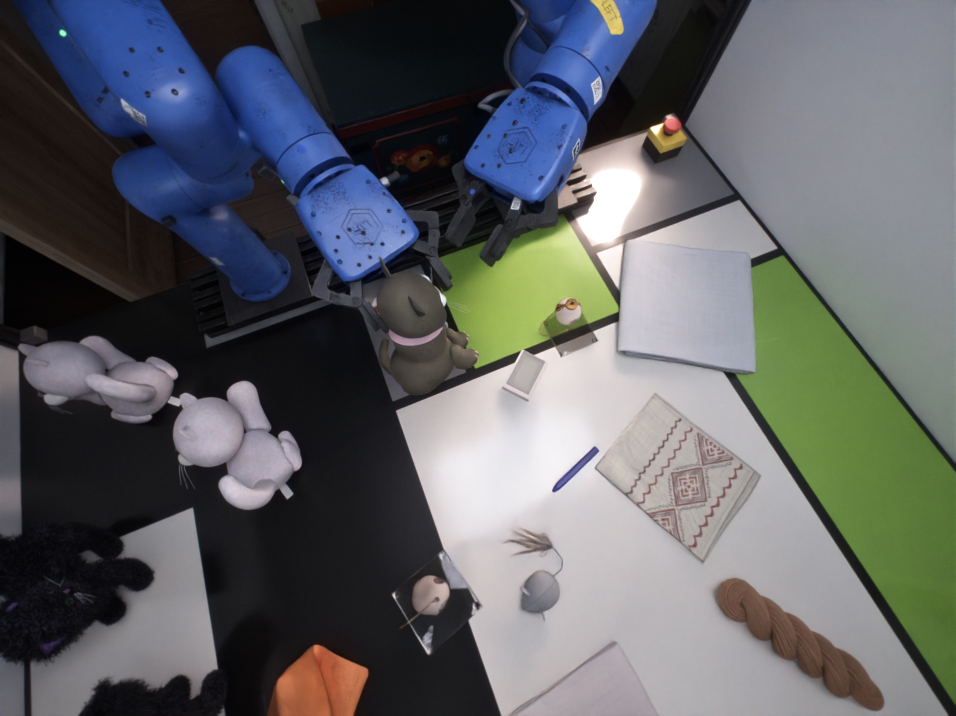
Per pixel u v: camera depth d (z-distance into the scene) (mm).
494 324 850
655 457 750
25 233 1081
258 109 379
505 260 904
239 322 807
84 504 730
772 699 627
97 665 646
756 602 627
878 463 748
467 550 701
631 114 1752
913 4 579
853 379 805
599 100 401
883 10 611
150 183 547
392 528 714
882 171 686
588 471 746
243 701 629
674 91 1542
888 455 753
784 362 818
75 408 792
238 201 1844
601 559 695
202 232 637
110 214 1447
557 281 885
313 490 737
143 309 866
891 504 724
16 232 1070
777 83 792
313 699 585
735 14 793
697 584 681
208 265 1726
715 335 817
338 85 1320
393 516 721
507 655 648
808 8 698
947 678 635
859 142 701
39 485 742
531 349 830
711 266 873
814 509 721
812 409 784
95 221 1363
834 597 674
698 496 727
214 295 839
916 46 592
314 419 782
